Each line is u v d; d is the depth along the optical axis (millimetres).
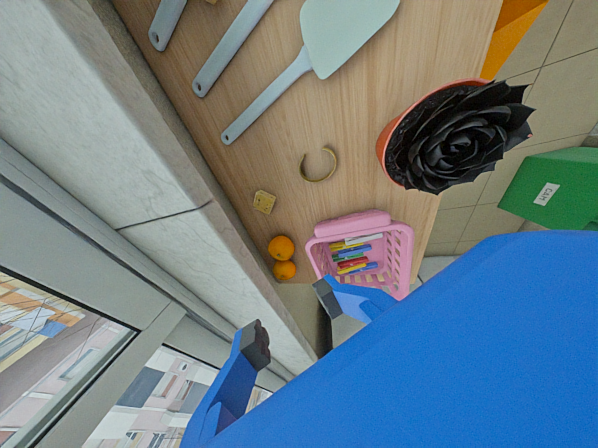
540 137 676
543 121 645
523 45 544
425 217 243
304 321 700
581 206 580
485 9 123
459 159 111
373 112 177
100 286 179
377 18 129
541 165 673
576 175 581
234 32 155
